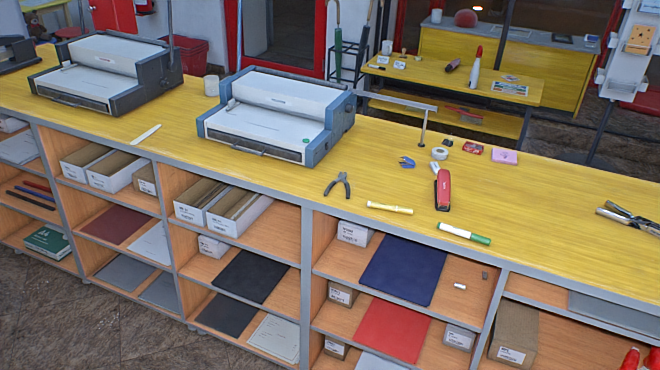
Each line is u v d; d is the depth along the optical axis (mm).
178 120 1701
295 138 1480
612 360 1581
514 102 3137
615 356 1595
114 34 1974
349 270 1512
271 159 1507
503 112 3708
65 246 2250
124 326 2061
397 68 3449
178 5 4312
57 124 1649
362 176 1446
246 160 1496
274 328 1968
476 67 3121
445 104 3669
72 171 1834
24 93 1838
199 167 1457
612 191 1429
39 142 1789
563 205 1361
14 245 2320
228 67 4490
